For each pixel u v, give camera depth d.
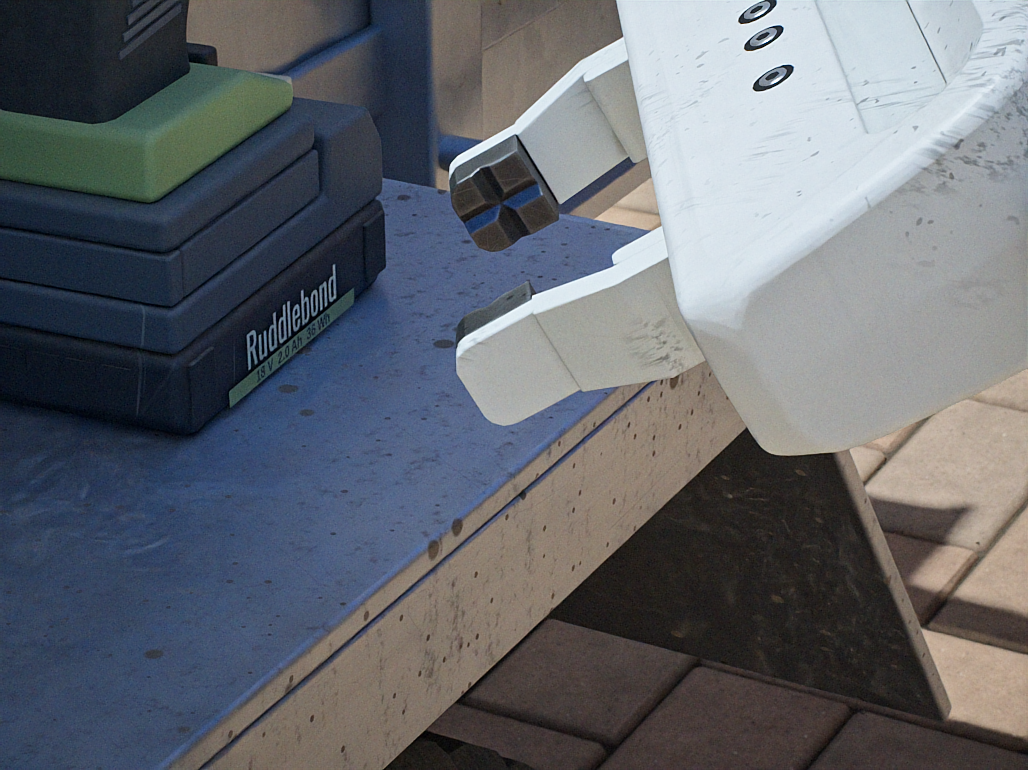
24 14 0.715
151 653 0.644
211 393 0.739
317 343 0.789
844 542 0.974
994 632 2.000
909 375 0.485
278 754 0.644
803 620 1.046
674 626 1.102
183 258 0.721
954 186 0.475
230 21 1.038
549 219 0.615
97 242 0.723
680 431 0.806
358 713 0.673
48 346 0.738
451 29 1.121
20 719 0.621
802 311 0.479
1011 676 1.949
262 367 0.762
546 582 0.748
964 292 0.481
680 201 0.517
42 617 0.659
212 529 0.695
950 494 2.179
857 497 0.944
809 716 1.907
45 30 0.714
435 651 0.701
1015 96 0.474
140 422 0.738
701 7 0.591
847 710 1.916
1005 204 0.477
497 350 0.539
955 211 0.476
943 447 2.248
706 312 0.483
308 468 0.723
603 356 0.534
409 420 0.746
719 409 0.827
